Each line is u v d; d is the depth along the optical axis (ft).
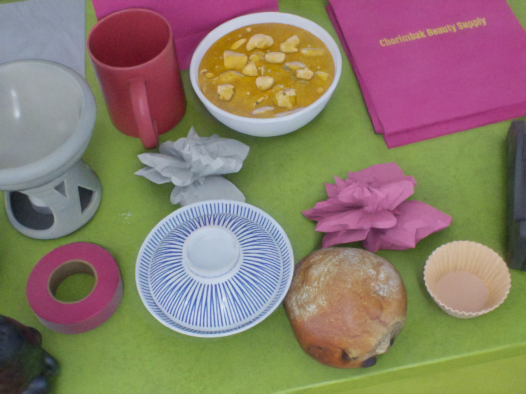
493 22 2.792
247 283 2.064
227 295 2.047
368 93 2.657
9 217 2.457
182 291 2.064
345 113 2.655
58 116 2.344
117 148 2.636
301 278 2.125
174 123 2.655
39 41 2.951
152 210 2.483
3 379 1.959
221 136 2.635
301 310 2.088
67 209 2.390
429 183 2.470
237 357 2.182
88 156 2.624
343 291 2.046
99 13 2.542
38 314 2.225
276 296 2.096
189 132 2.526
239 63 2.572
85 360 2.207
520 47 2.717
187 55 2.777
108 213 2.487
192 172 2.411
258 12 2.715
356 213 2.286
